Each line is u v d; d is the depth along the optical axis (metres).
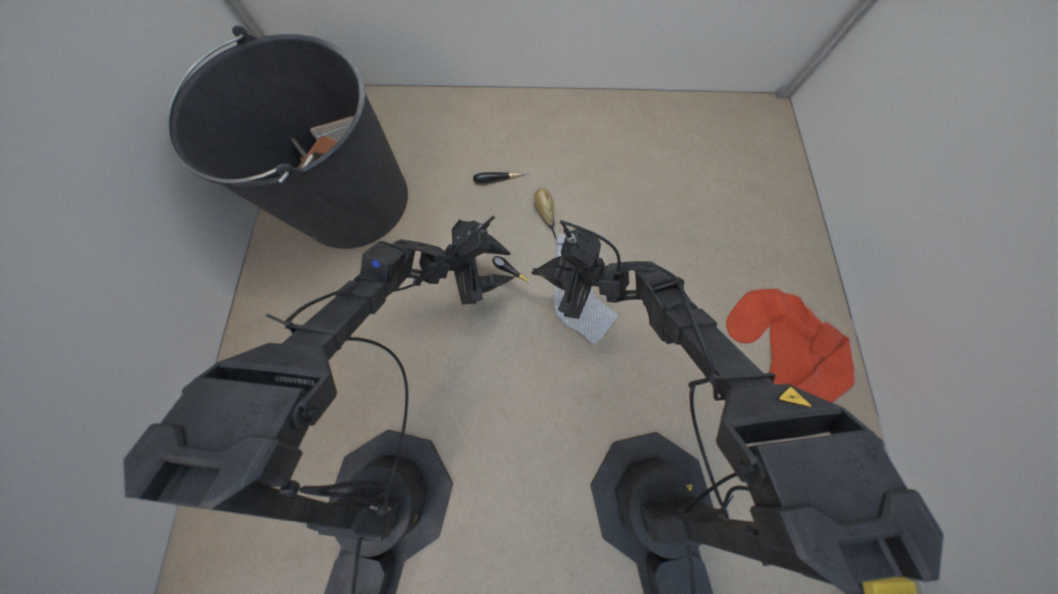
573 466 0.600
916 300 0.570
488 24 0.708
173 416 0.240
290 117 0.655
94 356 0.460
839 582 0.188
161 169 0.543
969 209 0.500
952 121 0.520
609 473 0.589
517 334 0.669
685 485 0.519
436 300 0.687
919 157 0.566
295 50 0.557
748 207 0.760
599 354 0.659
